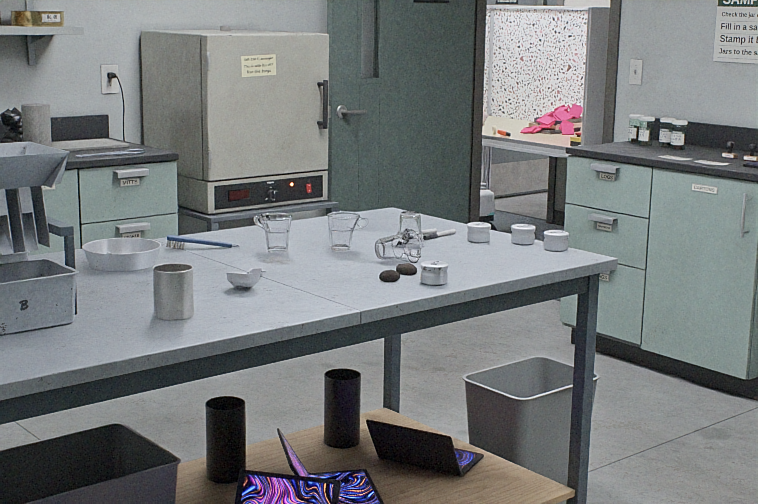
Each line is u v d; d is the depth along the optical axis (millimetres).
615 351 4919
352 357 4854
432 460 3107
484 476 3115
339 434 3282
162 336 2166
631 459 3809
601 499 3496
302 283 2592
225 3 5204
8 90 4622
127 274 2649
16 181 2240
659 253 4565
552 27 7617
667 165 4465
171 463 2669
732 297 4327
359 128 5608
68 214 4235
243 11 5273
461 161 6100
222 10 5200
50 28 4431
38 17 4416
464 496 2986
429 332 5242
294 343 2330
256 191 4804
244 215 4722
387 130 5727
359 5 5475
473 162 6215
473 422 3437
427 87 5851
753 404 4360
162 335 2172
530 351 4980
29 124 4155
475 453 3251
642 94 5222
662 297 4580
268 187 4840
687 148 4883
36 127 4158
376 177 5733
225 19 5219
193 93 4645
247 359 2260
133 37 4938
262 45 4693
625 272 4710
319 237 3102
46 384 1939
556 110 7306
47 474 2812
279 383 4507
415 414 4193
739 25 4789
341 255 2886
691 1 4960
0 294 2128
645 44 5175
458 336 5187
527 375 3642
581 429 2998
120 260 2665
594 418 4183
